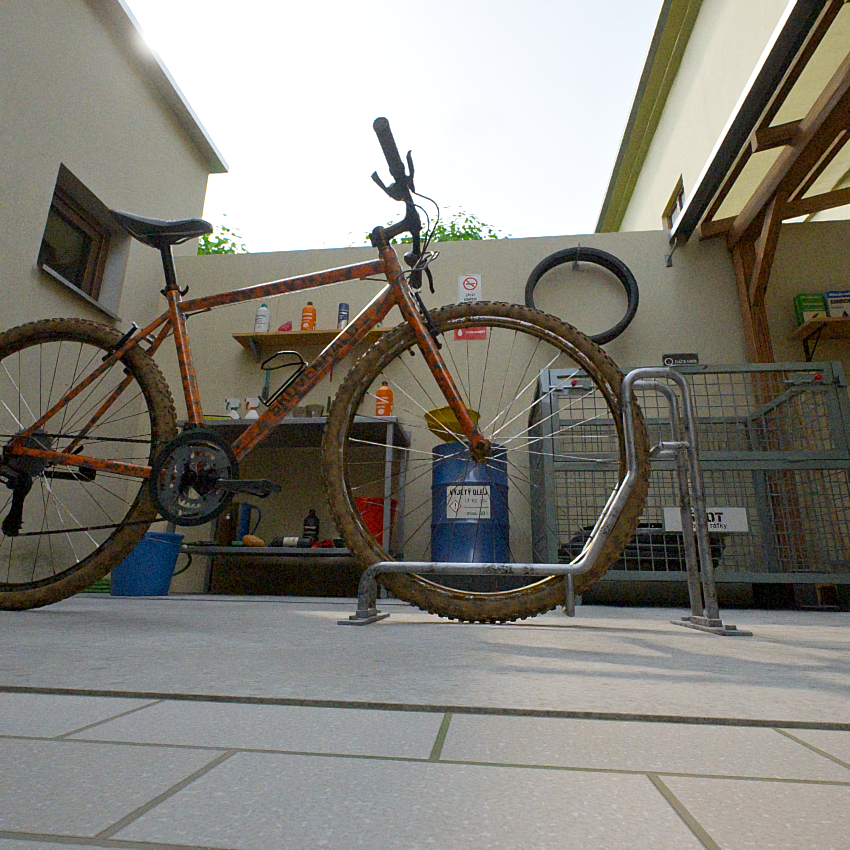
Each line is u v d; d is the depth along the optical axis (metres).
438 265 3.487
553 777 0.247
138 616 1.121
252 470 3.250
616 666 0.557
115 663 0.519
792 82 2.358
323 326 3.463
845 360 3.020
